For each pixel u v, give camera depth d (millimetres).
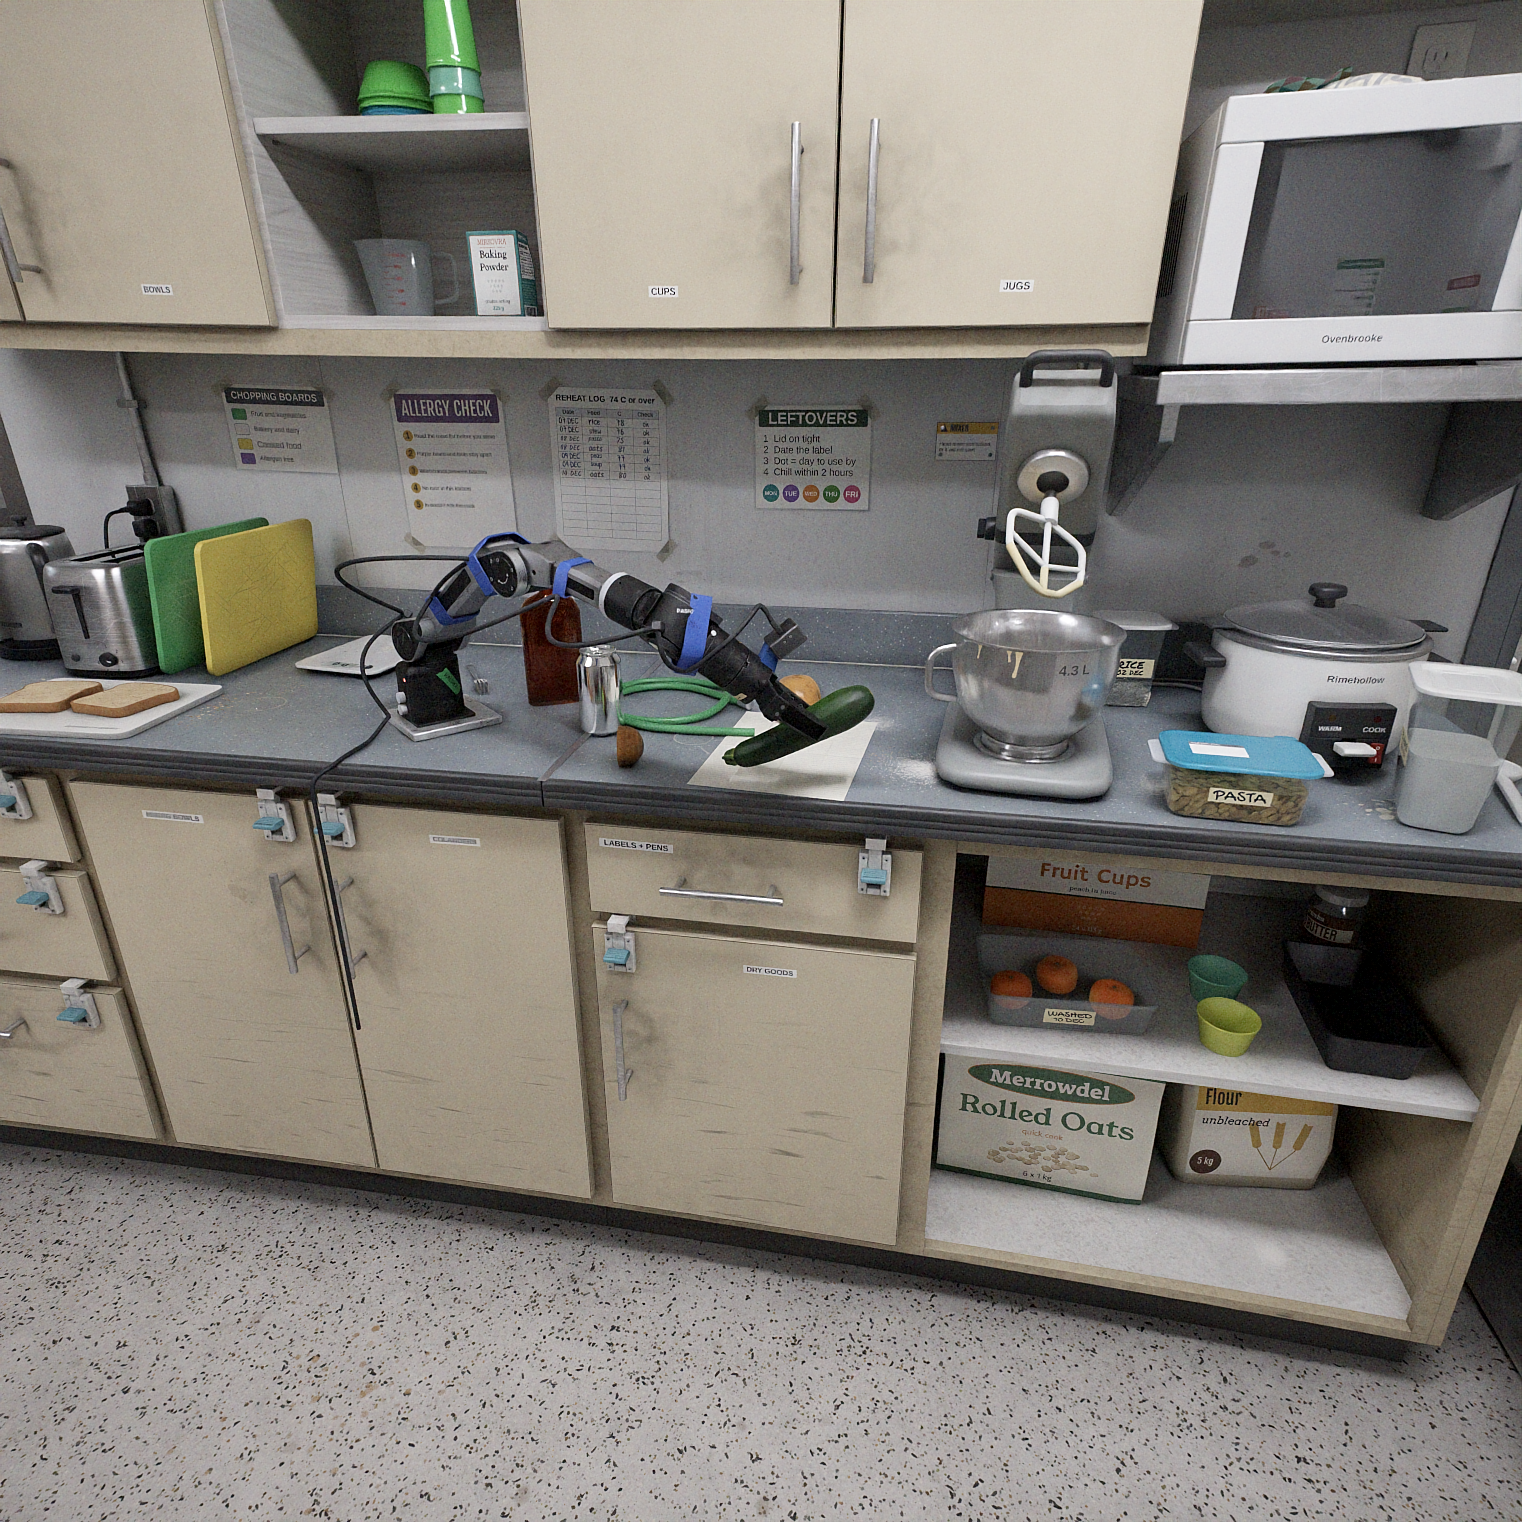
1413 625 1293
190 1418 1422
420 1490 1328
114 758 1380
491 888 1385
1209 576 1620
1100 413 1135
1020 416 1159
